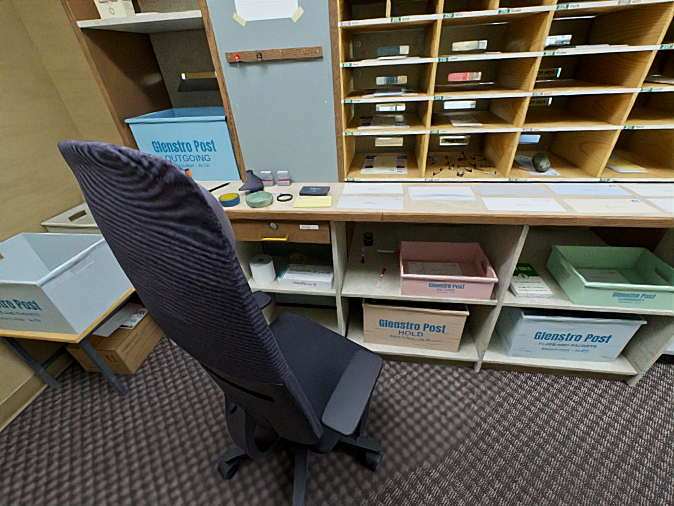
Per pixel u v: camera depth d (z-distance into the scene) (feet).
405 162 4.601
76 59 4.662
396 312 4.452
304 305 6.275
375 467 3.619
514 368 4.715
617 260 4.305
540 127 3.493
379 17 4.139
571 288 3.893
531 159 4.409
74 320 3.840
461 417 4.197
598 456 3.718
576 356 4.434
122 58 4.184
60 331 3.914
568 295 3.954
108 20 3.500
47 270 4.843
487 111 4.565
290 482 3.653
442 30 4.122
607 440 3.863
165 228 1.236
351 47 4.237
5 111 4.317
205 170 4.489
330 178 4.210
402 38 4.235
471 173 4.081
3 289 3.555
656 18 2.950
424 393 4.521
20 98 4.488
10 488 3.751
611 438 3.880
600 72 3.706
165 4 4.371
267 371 1.712
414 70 4.429
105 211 1.475
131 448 4.075
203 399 4.620
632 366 4.409
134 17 3.445
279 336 3.744
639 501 3.336
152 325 5.477
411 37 4.214
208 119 4.028
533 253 4.820
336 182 4.231
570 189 3.616
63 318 3.739
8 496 3.680
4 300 3.679
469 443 3.915
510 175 3.942
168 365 5.182
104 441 4.170
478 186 3.842
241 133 4.029
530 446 3.850
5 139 4.329
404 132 3.729
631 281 4.118
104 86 3.936
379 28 3.753
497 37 4.081
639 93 4.204
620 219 2.989
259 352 1.585
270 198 3.643
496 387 4.543
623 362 4.429
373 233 5.625
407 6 4.032
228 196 3.679
